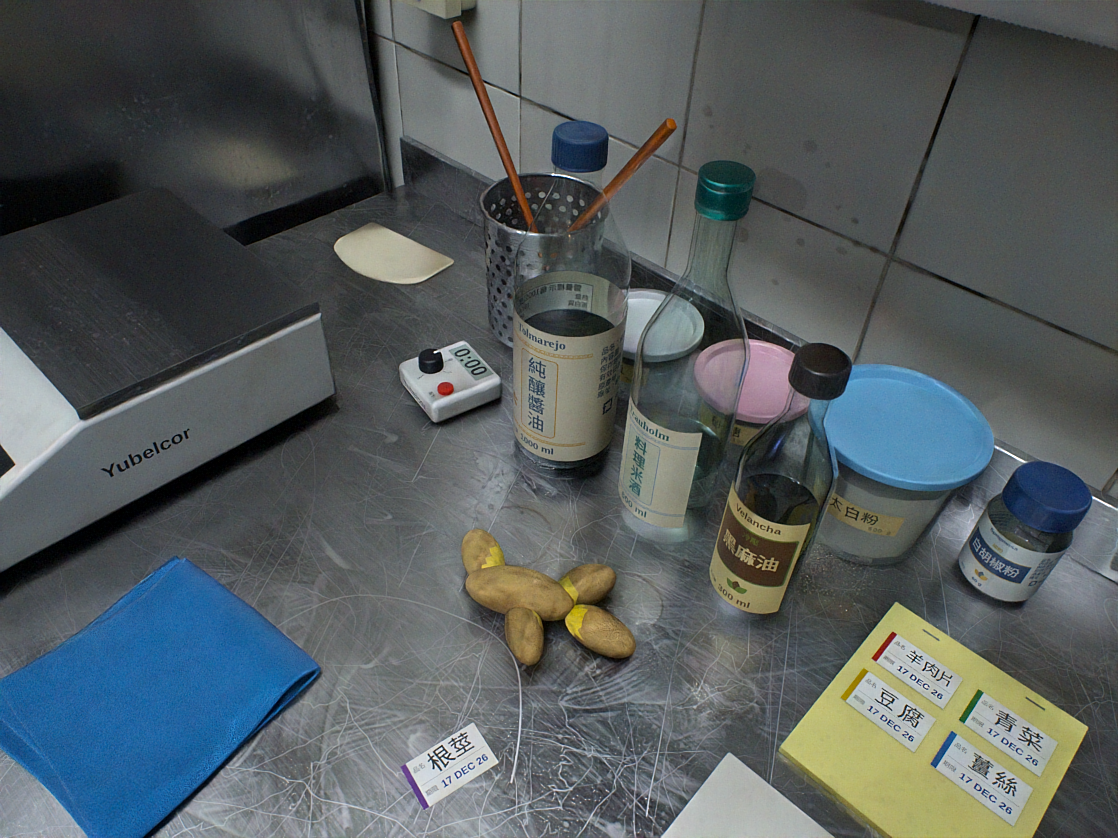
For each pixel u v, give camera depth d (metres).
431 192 0.995
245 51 0.831
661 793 0.487
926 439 0.578
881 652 0.556
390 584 0.588
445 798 0.480
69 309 0.634
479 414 0.723
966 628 0.580
